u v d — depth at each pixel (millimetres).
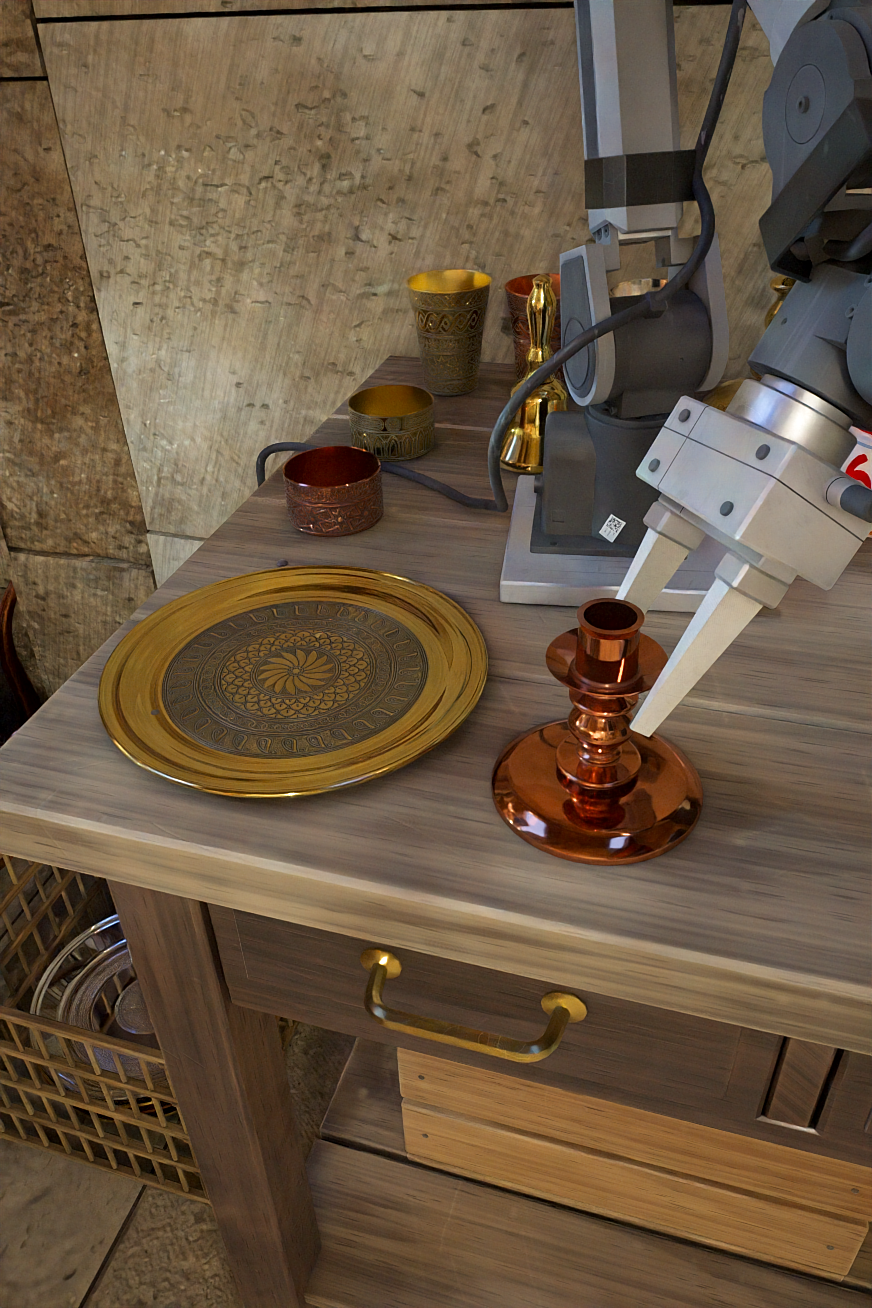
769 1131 535
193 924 570
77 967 1367
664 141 552
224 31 921
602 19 534
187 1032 643
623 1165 853
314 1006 590
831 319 377
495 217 940
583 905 429
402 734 522
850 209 360
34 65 992
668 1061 514
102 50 962
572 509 643
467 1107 874
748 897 429
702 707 541
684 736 517
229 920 566
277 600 636
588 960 425
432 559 676
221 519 1241
